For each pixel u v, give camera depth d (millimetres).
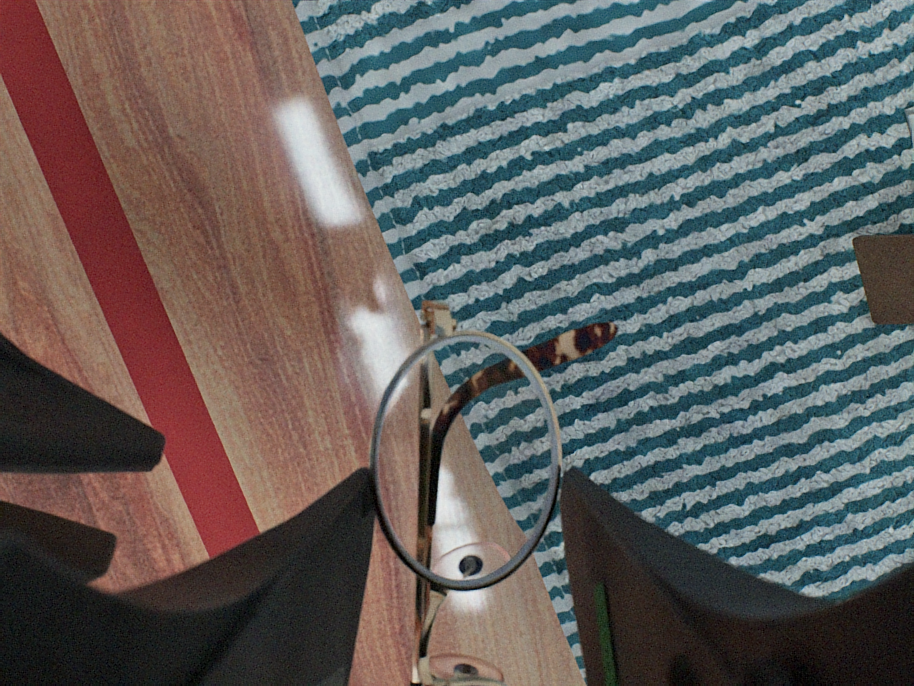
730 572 85
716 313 263
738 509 272
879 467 268
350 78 258
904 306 242
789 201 257
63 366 281
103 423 121
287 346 276
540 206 261
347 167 266
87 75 266
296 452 282
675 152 256
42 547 122
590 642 121
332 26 256
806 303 261
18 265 277
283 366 277
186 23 262
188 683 60
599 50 253
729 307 263
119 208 272
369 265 270
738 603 71
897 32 247
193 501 286
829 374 264
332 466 282
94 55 265
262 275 273
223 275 273
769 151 255
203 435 282
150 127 267
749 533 274
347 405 278
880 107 251
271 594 80
